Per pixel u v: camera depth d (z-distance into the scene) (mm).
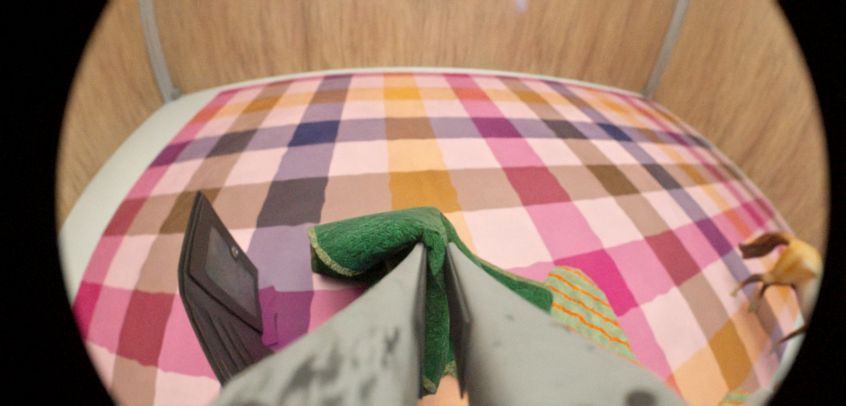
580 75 717
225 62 477
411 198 271
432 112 426
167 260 172
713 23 450
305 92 467
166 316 135
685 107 654
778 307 164
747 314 169
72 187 166
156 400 84
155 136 334
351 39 539
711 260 233
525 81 627
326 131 358
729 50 430
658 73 714
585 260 229
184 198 233
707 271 221
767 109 355
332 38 525
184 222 209
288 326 160
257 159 298
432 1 513
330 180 281
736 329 159
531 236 247
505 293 59
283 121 375
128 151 293
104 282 126
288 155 309
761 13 265
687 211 303
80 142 182
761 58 328
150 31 313
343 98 449
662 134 521
